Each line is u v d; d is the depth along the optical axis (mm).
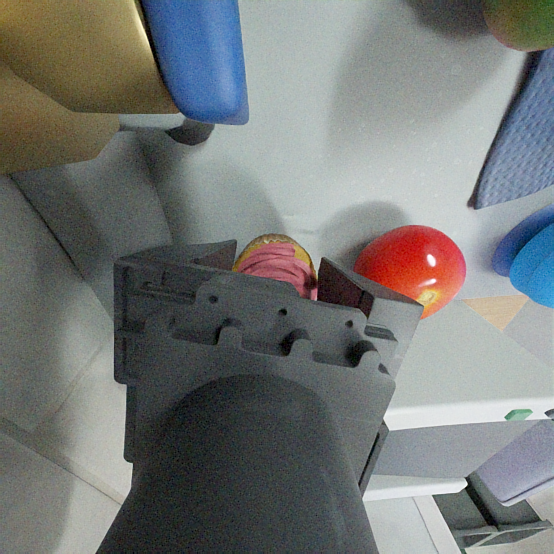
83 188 88
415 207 176
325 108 135
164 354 62
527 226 197
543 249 174
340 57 124
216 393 59
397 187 166
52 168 81
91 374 110
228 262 136
